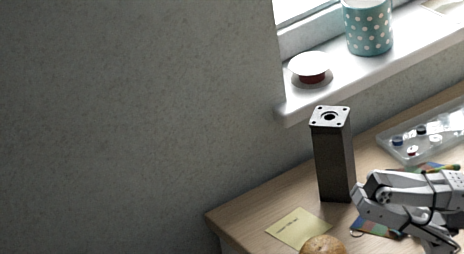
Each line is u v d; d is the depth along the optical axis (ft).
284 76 7.526
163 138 6.962
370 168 7.327
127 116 6.775
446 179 5.989
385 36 7.518
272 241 6.937
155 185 7.062
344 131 6.890
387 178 5.931
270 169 7.472
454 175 6.022
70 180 6.744
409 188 5.898
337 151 6.924
